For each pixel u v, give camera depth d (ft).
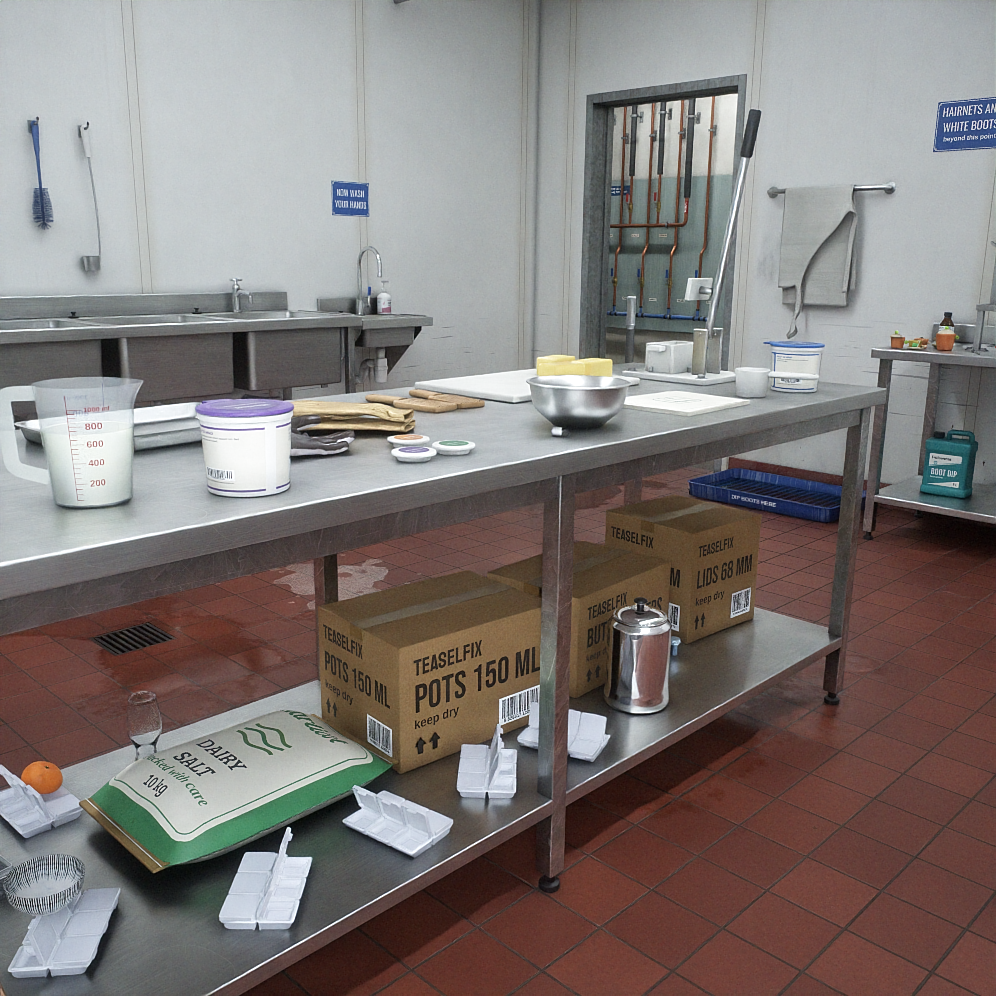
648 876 6.303
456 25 17.666
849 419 7.998
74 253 13.621
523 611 6.673
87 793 5.964
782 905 6.035
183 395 13.107
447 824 5.551
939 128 14.311
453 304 18.781
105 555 3.578
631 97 17.919
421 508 4.799
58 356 11.845
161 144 14.224
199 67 14.426
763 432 7.041
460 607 6.734
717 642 8.425
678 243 25.264
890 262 15.123
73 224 13.544
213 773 5.520
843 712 8.619
